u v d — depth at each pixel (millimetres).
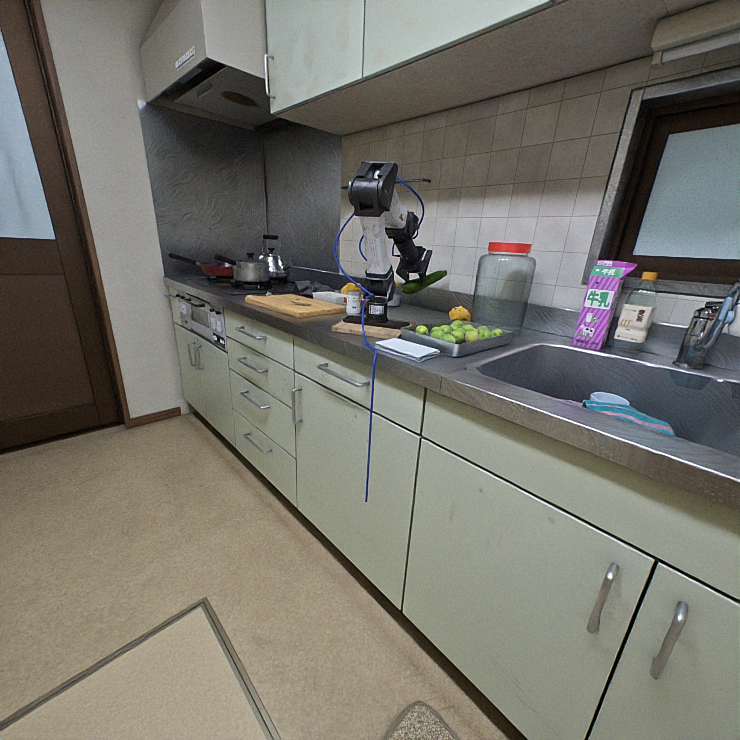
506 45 874
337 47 1132
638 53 889
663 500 522
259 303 1351
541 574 688
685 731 567
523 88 1098
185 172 1950
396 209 1029
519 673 775
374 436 970
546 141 1090
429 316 1352
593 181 1025
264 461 1551
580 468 595
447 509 829
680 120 958
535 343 1042
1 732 856
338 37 1121
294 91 1319
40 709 895
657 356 975
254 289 1688
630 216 1067
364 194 880
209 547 1351
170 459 1852
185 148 1921
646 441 528
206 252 2129
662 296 966
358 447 1033
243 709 906
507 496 706
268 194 2246
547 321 1175
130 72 1704
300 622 1108
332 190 1815
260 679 965
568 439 582
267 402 1412
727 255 950
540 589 696
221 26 1274
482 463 733
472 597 828
